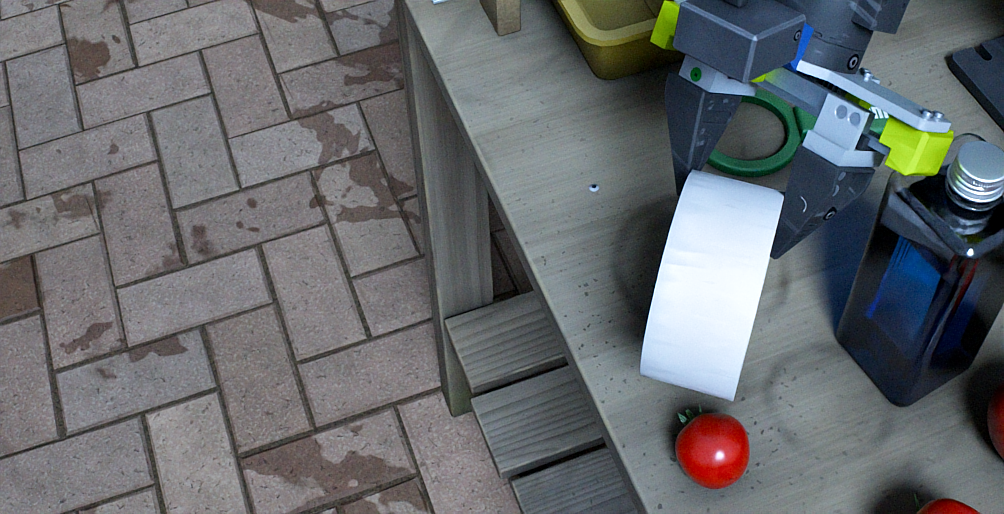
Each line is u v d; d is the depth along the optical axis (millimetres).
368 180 1862
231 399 1636
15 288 1754
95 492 1555
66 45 2067
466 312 1422
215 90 1987
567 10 788
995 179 560
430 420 1611
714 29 523
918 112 551
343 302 1727
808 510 640
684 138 633
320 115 1945
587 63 843
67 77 2014
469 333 1404
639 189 774
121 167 1892
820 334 706
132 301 1737
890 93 572
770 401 680
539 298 744
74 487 1560
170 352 1683
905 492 644
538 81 833
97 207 1847
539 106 819
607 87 829
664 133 802
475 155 804
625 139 800
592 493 1280
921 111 556
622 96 823
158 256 1784
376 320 1709
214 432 1606
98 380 1658
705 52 531
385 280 1749
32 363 1677
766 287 727
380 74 1998
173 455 1587
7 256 1791
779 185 774
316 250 1784
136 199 1850
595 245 748
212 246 1793
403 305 1723
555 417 1336
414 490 1550
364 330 1703
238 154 1899
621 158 790
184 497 1551
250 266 1769
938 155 562
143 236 1807
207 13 2099
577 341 707
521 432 1326
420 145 1188
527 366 1376
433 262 1341
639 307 720
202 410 1627
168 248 1792
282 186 1859
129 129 1939
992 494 641
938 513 581
